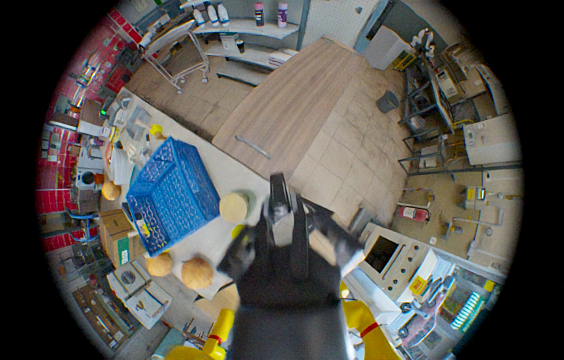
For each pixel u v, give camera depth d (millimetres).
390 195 1345
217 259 349
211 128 1272
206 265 306
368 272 765
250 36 650
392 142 1339
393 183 1345
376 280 635
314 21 350
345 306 198
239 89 1273
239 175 348
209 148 344
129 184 316
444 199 601
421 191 1003
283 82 351
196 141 342
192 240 346
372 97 1323
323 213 104
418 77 969
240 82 1271
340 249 76
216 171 346
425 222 781
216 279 349
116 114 257
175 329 1217
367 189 1331
